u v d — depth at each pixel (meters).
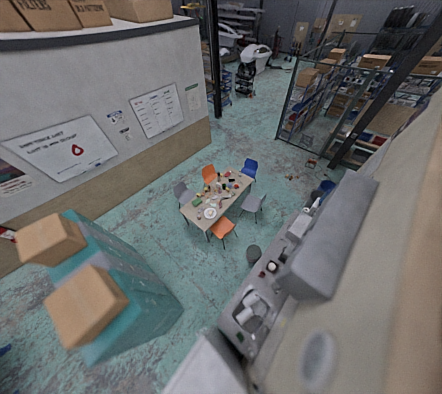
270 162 5.357
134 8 3.026
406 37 4.987
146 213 4.248
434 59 4.750
